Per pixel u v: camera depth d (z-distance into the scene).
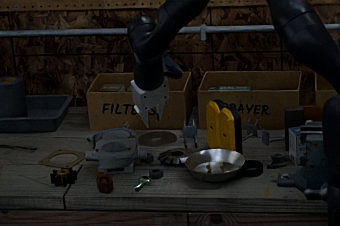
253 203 2.178
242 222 2.199
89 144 2.545
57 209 2.276
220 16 2.669
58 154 2.491
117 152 2.322
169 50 2.730
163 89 2.300
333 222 1.899
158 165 2.384
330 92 2.489
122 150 2.397
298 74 2.660
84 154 2.475
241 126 2.569
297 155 2.315
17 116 2.695
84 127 2.667
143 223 2.241
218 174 2.218
